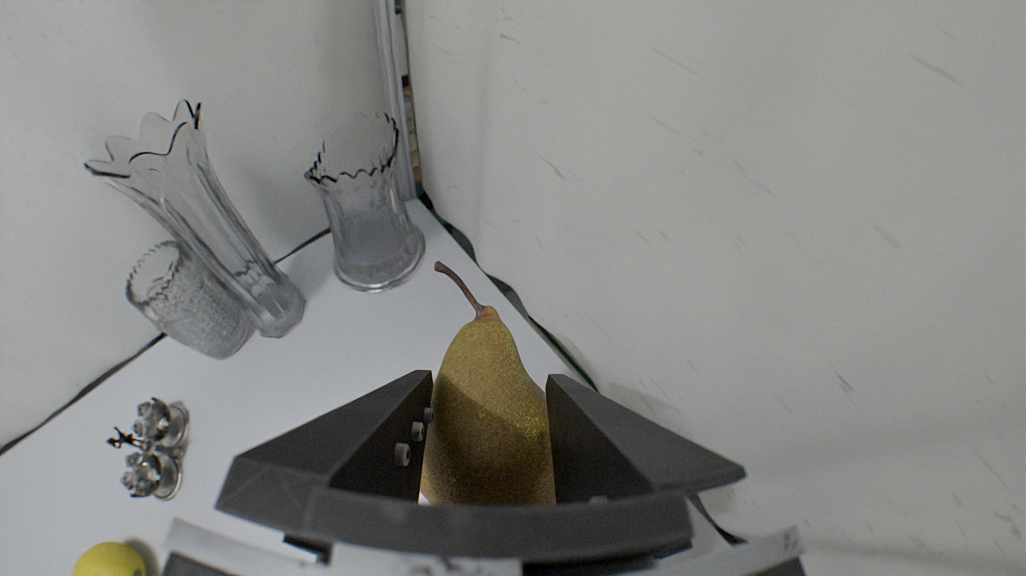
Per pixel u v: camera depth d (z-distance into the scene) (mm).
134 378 331
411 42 348
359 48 334
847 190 104
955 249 68
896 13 55
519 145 291
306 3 246
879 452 126
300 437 53
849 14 68
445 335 436
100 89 162
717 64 125
